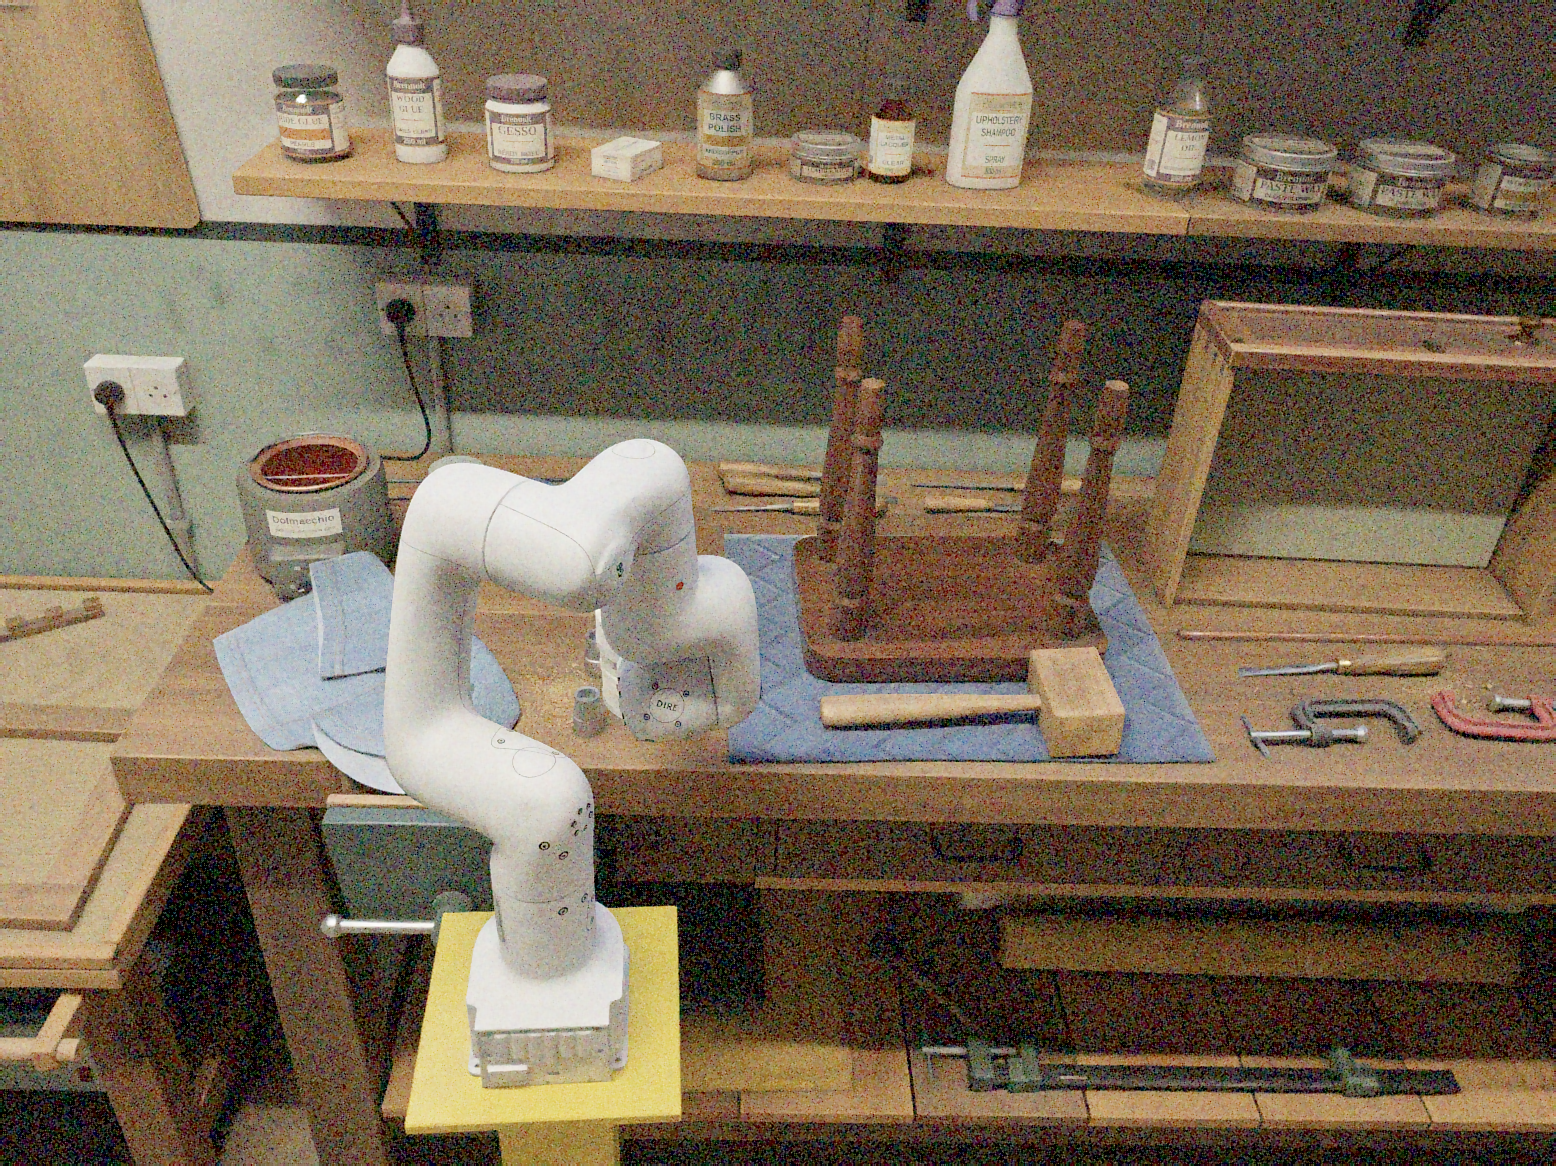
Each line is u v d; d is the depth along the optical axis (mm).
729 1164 1794
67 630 1758
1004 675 1357
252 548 1440
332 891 1393
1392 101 1523
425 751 934
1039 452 1427
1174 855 1392
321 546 1405
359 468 1432
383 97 1500
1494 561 1586
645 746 1253
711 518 1636
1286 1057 1731
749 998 1694
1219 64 1496
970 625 1387
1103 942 1798
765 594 1482
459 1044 1038
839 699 1282
